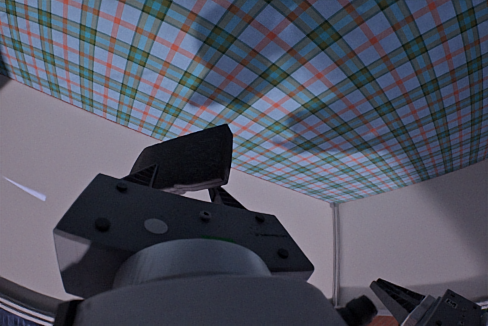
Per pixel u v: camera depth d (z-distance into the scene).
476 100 0.303
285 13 0.255
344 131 0.508
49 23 0.216
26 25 0.195
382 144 0.540
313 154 0.633
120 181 0.092
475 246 0.465
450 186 0.644
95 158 0.475
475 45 0.196
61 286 0.305
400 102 0.381
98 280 0.054
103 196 0.074
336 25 0.260
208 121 0.519
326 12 0.243
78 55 0.305
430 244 0.641
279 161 0.695
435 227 0.649
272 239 0.103
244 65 0.354
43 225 0.327
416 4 0.188
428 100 0.354
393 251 0.773
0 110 0.281
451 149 0.506
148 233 0.069
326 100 0.415
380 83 0.347
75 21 0.233
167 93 0.428
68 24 0.233
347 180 0.805
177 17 0.264
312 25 0.267
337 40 0.284
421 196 0.751
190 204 0.104
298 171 0.757
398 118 0.429
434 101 0.351
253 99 0.436
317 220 1.002
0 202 0.250
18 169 0.309
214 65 0.356
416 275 0.636
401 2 0.195
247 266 0.057
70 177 0.413
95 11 0.227
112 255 0.053
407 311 0.114
